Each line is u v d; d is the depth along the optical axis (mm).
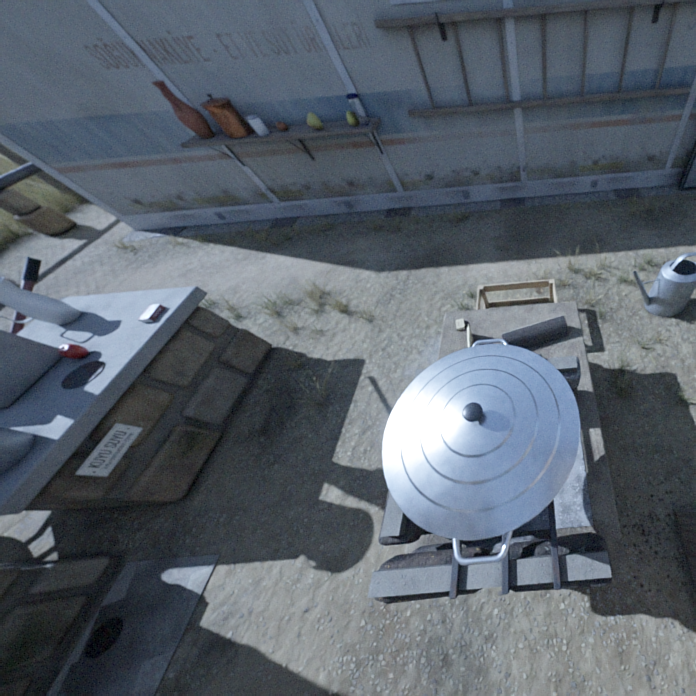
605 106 1889
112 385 965
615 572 634
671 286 1391
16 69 1548
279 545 1056
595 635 880
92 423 916
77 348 1005
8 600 836
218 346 1334
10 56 1506
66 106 1694
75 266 2138
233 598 974
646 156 2185
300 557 1031
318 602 957
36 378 972
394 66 1647
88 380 964
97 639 925
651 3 1469
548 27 1557
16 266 2176
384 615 930
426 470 336
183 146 1742
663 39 1632
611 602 921
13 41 1462
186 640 919
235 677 866
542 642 877
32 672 864
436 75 1695
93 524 1127
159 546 1073
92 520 1135
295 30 1500
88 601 977
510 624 903
